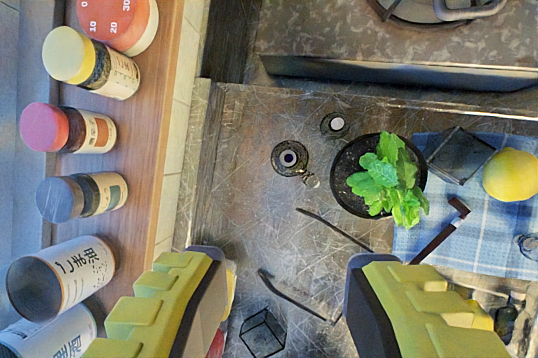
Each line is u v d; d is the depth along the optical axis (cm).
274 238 57.8
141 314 7.6
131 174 35.8
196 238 57.3
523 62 43.7
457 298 7.1
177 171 49.5
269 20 52.5
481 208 47.8
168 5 32.0
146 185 35.4
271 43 52.9
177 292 8.4
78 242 33.0
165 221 48.8
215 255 10.0
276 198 56.7
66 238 39.7
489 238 48.0
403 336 6.5
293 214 56.2
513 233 47.1
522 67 43.8
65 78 25.7
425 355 5.9
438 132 48.1
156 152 34.5
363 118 50.9
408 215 29.8
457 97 61.2
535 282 47.2
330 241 55.0
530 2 42.7
